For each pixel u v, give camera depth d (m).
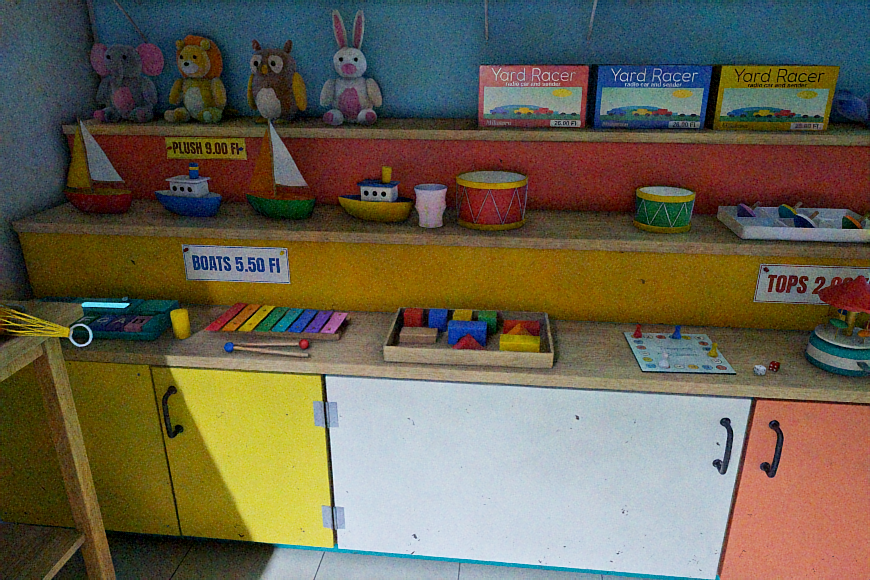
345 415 1.332
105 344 1.375
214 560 1.532
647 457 1.288
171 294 1.582
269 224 1.524
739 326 1.450
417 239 1.449
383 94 1.825
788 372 1.255
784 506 1.294
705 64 1.705
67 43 1.760
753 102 1.558
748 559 1.350
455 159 1.634
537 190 1.639
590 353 1.333
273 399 1.338
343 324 1.467
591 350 1.346
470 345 1.290
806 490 1.275
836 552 1.320
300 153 1.673
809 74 1.524
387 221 1.542
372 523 1.428
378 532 1.435
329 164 1.675
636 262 1.423
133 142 1.713
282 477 1.409
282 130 1.646
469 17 1.727
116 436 1.419
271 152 1.542
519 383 1.260
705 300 1.436
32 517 1.537
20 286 1.625
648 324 1.470
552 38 1.723
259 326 1.408
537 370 1.264
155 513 1.488
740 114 1.571
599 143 1.580
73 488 1.216
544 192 1.639
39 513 1.529
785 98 1.548
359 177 1.679
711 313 1.446
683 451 1.274
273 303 1.560
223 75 1.856
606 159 1.592
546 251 1.436
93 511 1.252
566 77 1.585
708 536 1.341
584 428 1.281
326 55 1.804
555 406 1.270
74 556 1.544
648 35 1.695
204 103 1.732
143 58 1.748
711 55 1.695
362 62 1.666
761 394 1.212
